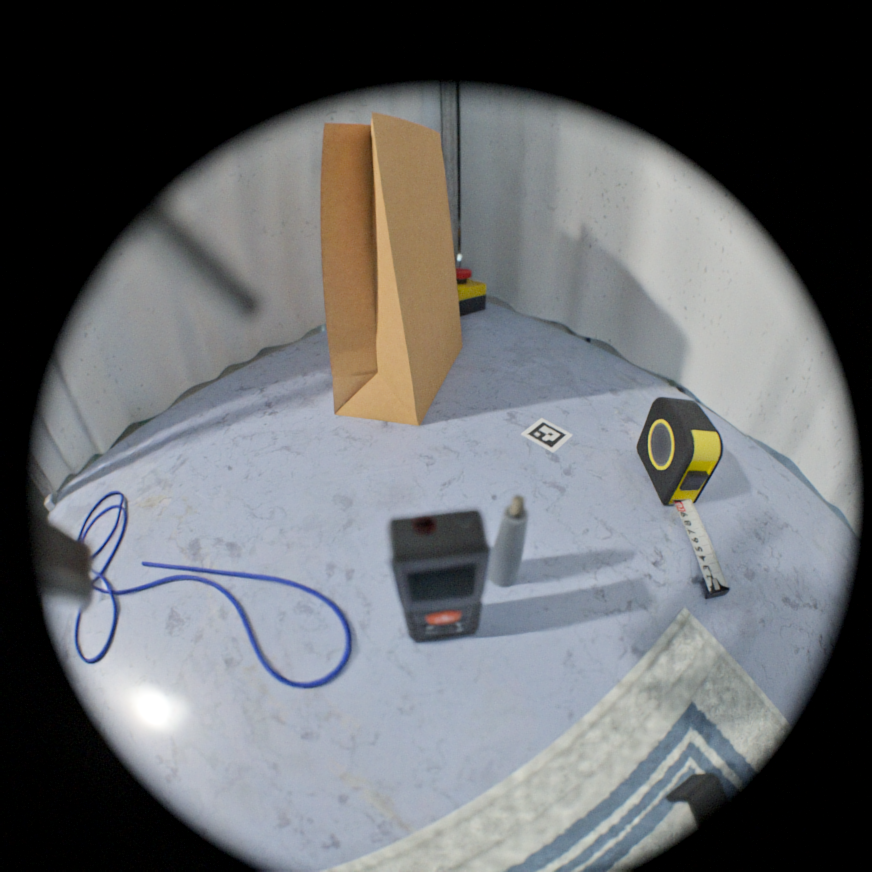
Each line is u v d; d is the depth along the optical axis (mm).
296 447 384
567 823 151
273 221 405
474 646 244
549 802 163
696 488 300
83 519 317
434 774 184
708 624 237
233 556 291
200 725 190
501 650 241
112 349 348
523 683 224
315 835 147
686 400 303
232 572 275
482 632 250
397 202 247
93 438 381
